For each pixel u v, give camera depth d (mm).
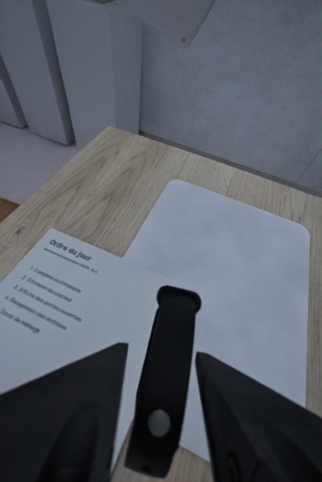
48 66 1224
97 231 346
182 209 383
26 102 1468
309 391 251
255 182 449
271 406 61
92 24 992
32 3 1028
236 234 364
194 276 314
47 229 339
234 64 1188
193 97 1388
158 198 392
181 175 438
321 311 307
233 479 51
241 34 1092
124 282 294
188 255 332
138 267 308
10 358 236
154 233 349
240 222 379
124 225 357
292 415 59
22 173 1432
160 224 360
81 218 357
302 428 54
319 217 411
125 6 169
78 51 1101
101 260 310
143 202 389
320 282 333
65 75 1221
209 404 74
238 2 1019
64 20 1025
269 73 1158
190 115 1477
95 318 265
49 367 233
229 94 1299
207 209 388
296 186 1537
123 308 274
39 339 248
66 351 243
